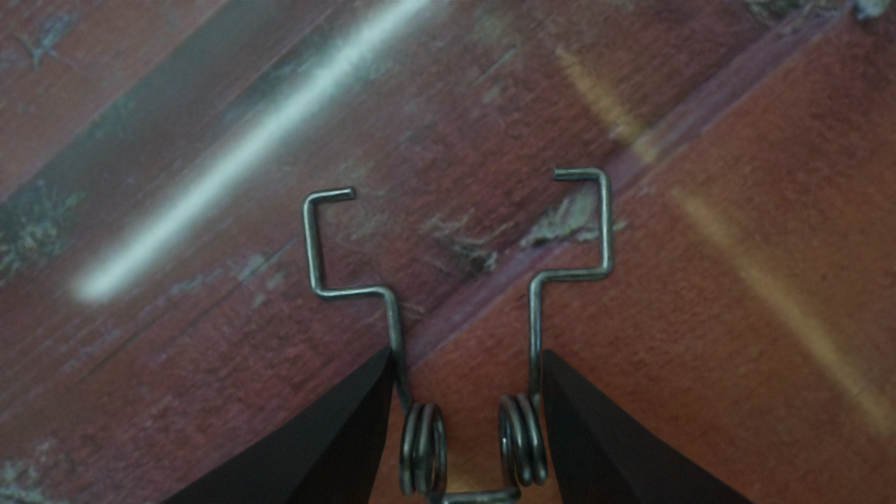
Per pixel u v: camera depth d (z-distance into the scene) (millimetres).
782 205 125
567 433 101
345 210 128
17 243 130
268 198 128
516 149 126
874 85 123
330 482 85
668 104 124
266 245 128
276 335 129
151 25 126
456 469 130
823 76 123
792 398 127
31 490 133
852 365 126
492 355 128
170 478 132
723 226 125
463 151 126
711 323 127
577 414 94
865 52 123
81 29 127
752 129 124
